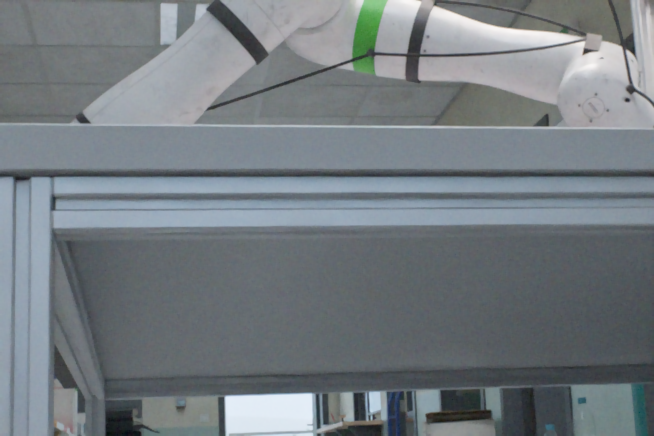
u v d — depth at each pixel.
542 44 1.729
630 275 1.324
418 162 0.821
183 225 0.795
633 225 0.849
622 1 4.599
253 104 7.112
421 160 0.821
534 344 2.043
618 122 1.588
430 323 1.685
